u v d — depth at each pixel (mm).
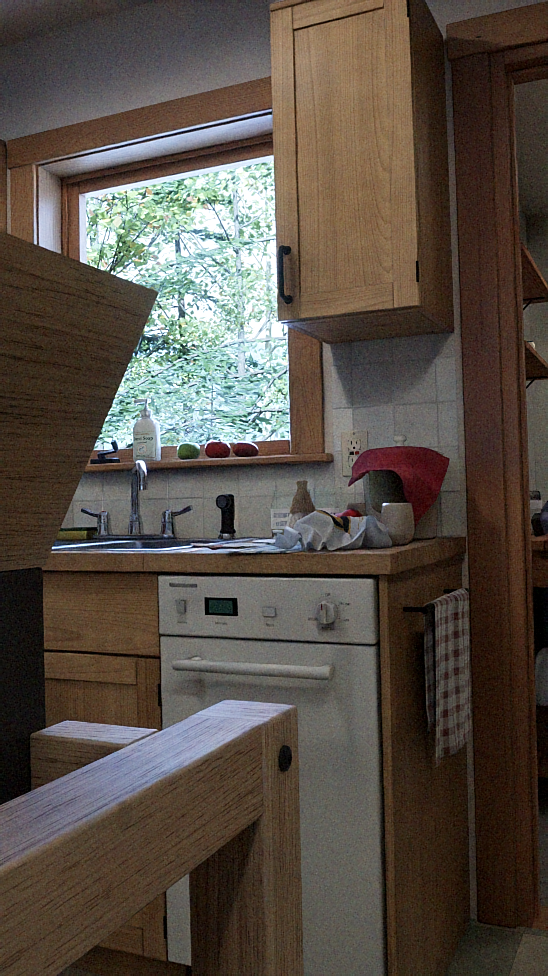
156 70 2479
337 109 1908
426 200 1902
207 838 501
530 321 4491
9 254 472
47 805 423
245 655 1639
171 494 2426
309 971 1575
